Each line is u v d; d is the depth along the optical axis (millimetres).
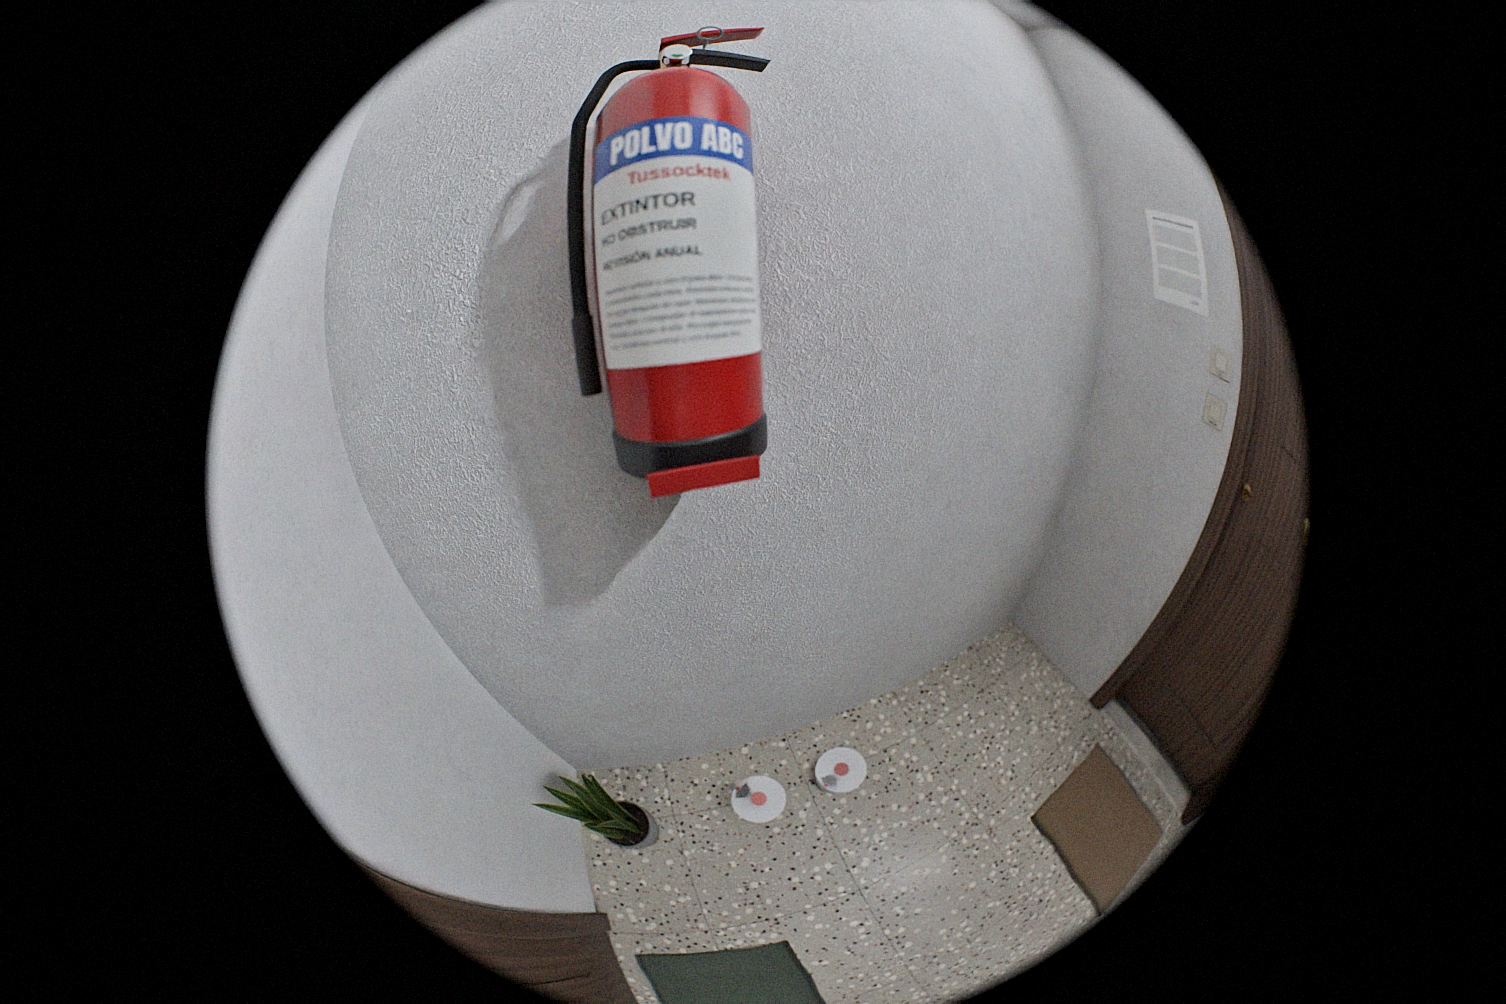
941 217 388
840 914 350
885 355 469
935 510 653
